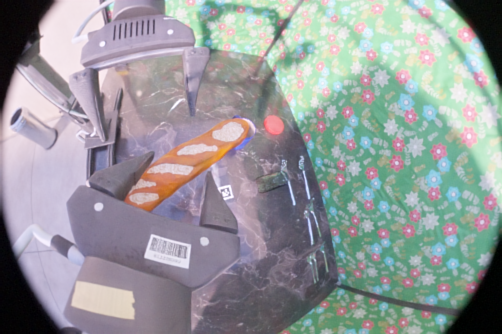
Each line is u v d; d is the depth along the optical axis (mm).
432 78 165
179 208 402
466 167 121
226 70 650
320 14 395
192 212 415
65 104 150
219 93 588
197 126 505
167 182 125
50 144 561
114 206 57
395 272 293
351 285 474
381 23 221
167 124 458
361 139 437
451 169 163
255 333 325
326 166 607
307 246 540
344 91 452
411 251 257
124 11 52
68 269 403
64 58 337
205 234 80
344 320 304
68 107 154
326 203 630
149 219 67
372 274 385
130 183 91
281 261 476
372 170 413
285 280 455
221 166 499
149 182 117
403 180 309
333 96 502
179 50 110
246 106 625
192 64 117
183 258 60
